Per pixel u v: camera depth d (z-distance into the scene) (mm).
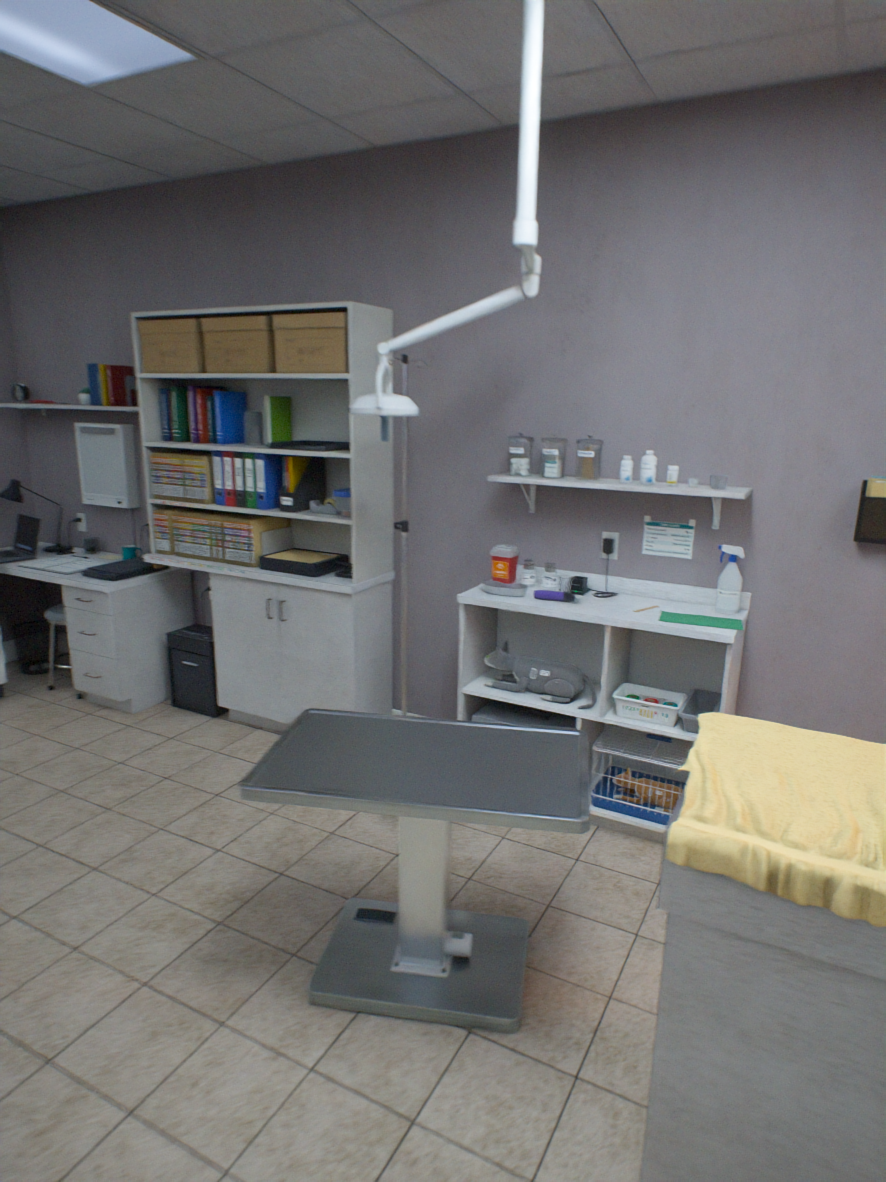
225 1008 2173
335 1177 1707
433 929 2226
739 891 1400
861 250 2575
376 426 3450
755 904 1391
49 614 4291
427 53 2405
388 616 3764
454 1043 2069
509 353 3232
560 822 1851
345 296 3542
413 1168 1731
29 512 4929
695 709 3057
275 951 2400
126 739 3858
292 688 3764
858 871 1309
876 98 2467
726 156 2700
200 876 2768
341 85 2661
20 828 3053
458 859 2899
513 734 2328
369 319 3292
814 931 1351
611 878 2800
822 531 2819
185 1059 2006
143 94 2774
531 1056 2032
